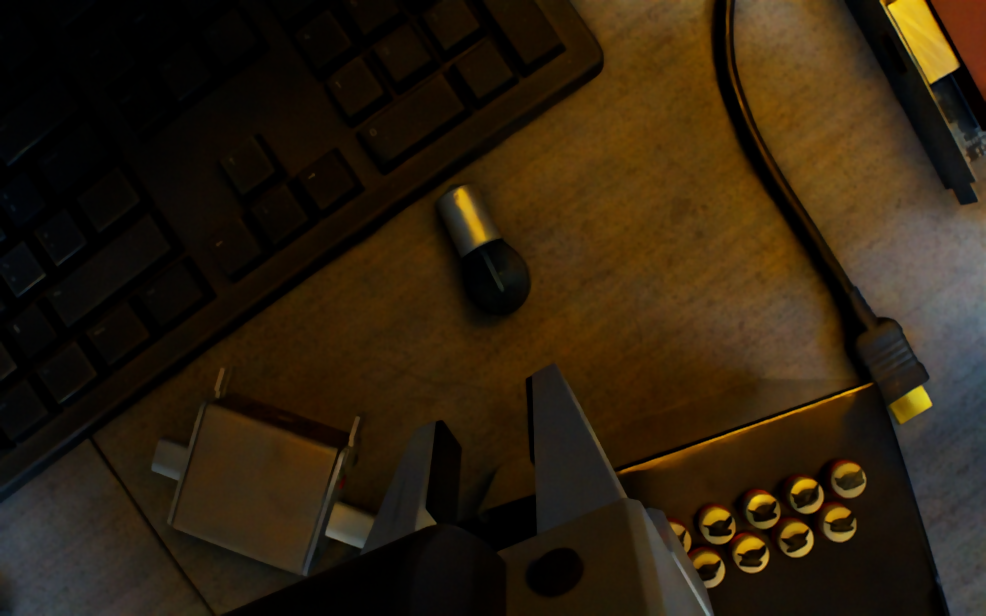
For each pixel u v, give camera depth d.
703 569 0.172
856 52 0.269
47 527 0.288
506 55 0.259
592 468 0.139
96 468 0.286
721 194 0.273
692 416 0.231
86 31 0.257
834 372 0.274
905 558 0.175
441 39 0.252
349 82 0.253
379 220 0.269
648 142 0.273
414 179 0.264
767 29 0.270
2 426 0.264
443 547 0.083
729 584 0.178
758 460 0.179
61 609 0.289
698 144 0.272
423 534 0.082
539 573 0.090
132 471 0.286
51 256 0.258
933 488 0.274
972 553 0.274
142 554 0.287
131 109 0.253
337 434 0.271
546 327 0.277
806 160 0.271
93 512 0.287
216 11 0.254
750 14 0.270
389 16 0.251
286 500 0.253
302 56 0.259
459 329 0.278
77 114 0.256
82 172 0.256
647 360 0.276
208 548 0.285
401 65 0.252
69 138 0.254
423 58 0.252
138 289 0.266
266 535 0.253
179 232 0.264
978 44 0.247
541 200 0.275
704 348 0.275
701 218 0.273
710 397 0.268
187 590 0.287
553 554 0.092
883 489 0.177
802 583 0.177
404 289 0.279
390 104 0.260
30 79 0.259
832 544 0.177
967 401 0.272
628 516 0.093
